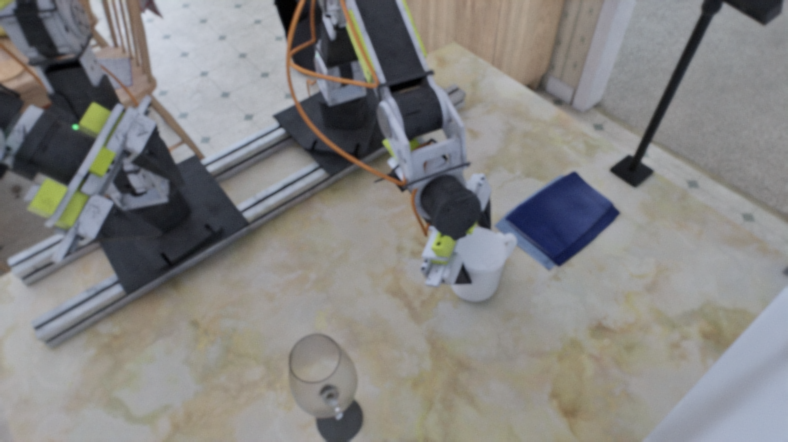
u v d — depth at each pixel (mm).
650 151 2178
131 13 1807
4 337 842
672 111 2323
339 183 1018
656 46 2622
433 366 782
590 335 802
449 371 776
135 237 548
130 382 786
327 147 1001
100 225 509
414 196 614
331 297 862
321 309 849
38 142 479
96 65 687
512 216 934
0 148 447
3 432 1573
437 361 787
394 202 982
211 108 2468
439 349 798
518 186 994
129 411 759
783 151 2147
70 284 899
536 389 754
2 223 2082
